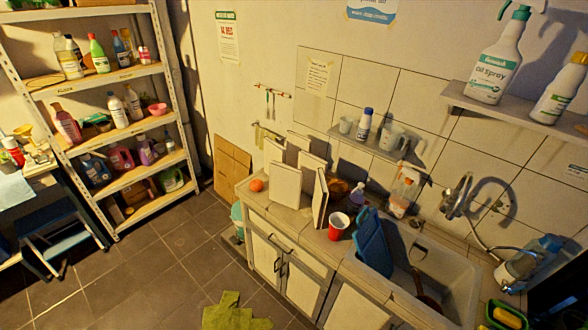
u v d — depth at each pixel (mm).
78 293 1422
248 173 1842
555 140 613
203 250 1765
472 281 791
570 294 789
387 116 939
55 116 1205
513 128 672
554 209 678
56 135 1410
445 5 661
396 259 1074
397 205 987
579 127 457
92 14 1098
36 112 1084
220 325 1328
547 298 853
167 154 1921
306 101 1188
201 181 2405
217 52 1507
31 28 1179
